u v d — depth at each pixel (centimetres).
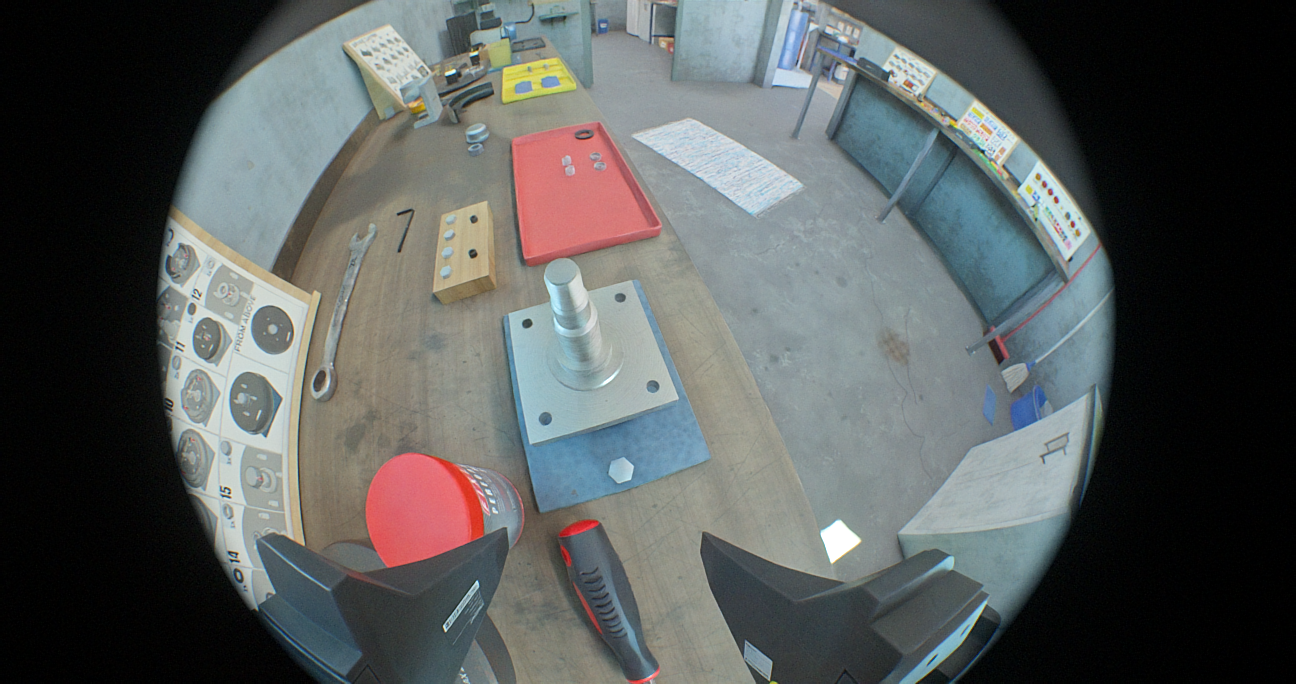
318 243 35.8
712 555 8.6
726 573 7.5
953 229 155.5
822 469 101.0
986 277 135.1
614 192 38.6
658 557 19.1
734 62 286.8
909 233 178.0
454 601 5.2
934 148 146.4
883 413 111.3
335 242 35.5
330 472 19.5
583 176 40.4
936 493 88.4
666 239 34.7
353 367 25.4
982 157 85.2
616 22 486.7
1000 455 67.0
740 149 212.5
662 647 15.2
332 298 30.0
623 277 31.8
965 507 61.3
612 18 476.2
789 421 111.3
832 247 161.8
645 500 21.3
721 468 22.6
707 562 8.9
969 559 44.1
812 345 128.6
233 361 14.4
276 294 22.7
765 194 182.8
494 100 59.5
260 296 20.0
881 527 86.0
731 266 150.2
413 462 13.4
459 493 12.8
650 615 16.7
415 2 75.6
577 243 33.7
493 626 15.0
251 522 9.5
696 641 15.4
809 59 395.2
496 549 8.0
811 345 128.6
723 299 139.8
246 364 16.2
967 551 46.2
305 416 21.8
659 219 36.4
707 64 284.5
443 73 84.2
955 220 151.2
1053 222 60.4
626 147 206.6
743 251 155.8
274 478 15.1
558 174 40.8
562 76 64.4
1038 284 86.6
